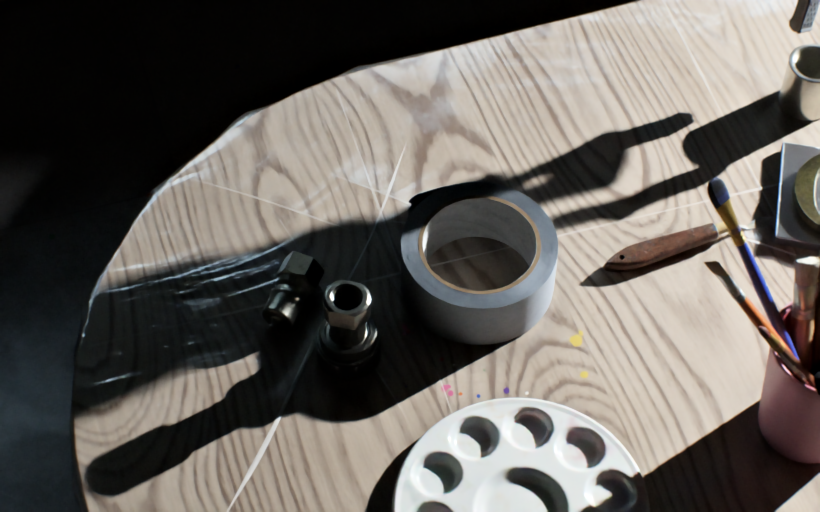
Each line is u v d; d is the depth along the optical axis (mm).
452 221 1280
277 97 2381
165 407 1216
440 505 1164
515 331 1242
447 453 1185
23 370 2124
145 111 2366
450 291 1218
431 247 1283
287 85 2394
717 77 1396
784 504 1173
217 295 1271
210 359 1239
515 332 1243
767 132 1363
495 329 1231
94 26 2457
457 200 1264
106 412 1213
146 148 2328
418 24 2461
